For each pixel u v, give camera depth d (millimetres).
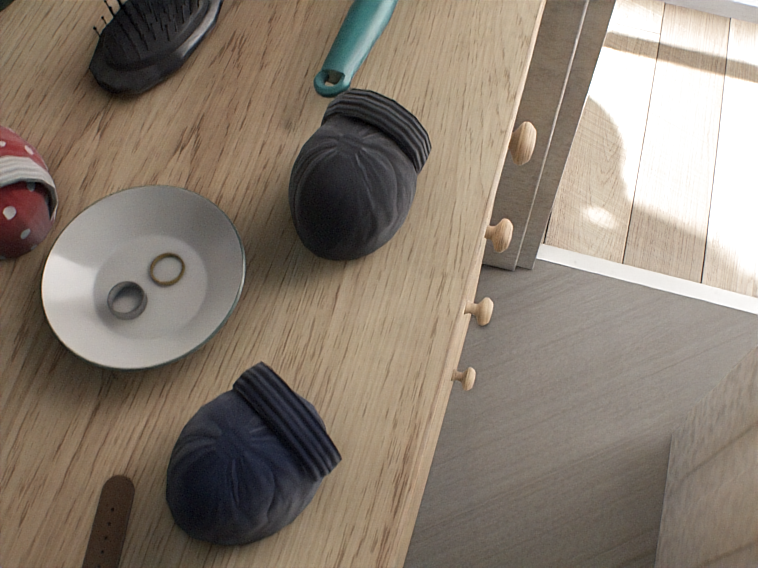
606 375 1410
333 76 491
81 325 436
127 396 436
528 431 1370
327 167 430
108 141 504
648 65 1693
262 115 511
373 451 423
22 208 442
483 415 1382
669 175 1580
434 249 472
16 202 439
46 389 437
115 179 493
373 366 443
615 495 1325
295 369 442
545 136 1130
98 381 439
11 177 429
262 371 385
